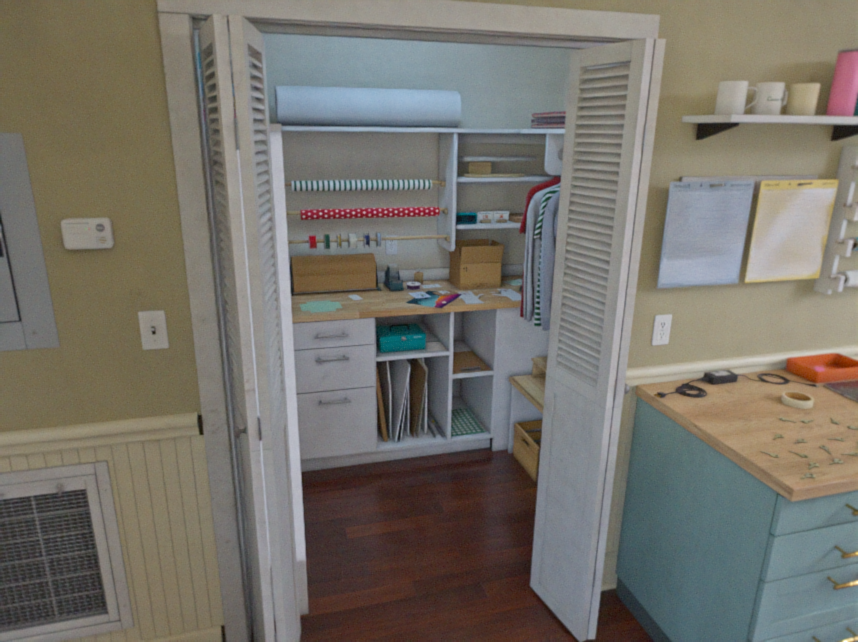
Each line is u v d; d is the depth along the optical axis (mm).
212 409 1808
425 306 3126
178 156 1586
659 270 2049
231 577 1990
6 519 1766
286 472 1958
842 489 1599
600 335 1904
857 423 1906
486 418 3513
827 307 2360
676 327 2195
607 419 1918
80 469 1755
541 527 2317
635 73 1633
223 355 1801
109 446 1774
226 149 1395
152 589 1944
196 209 1635
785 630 1758
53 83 1481
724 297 2213
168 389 1772
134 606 1945
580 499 2088
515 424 3398
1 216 1529
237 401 1795
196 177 1612
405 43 3272
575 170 1918
